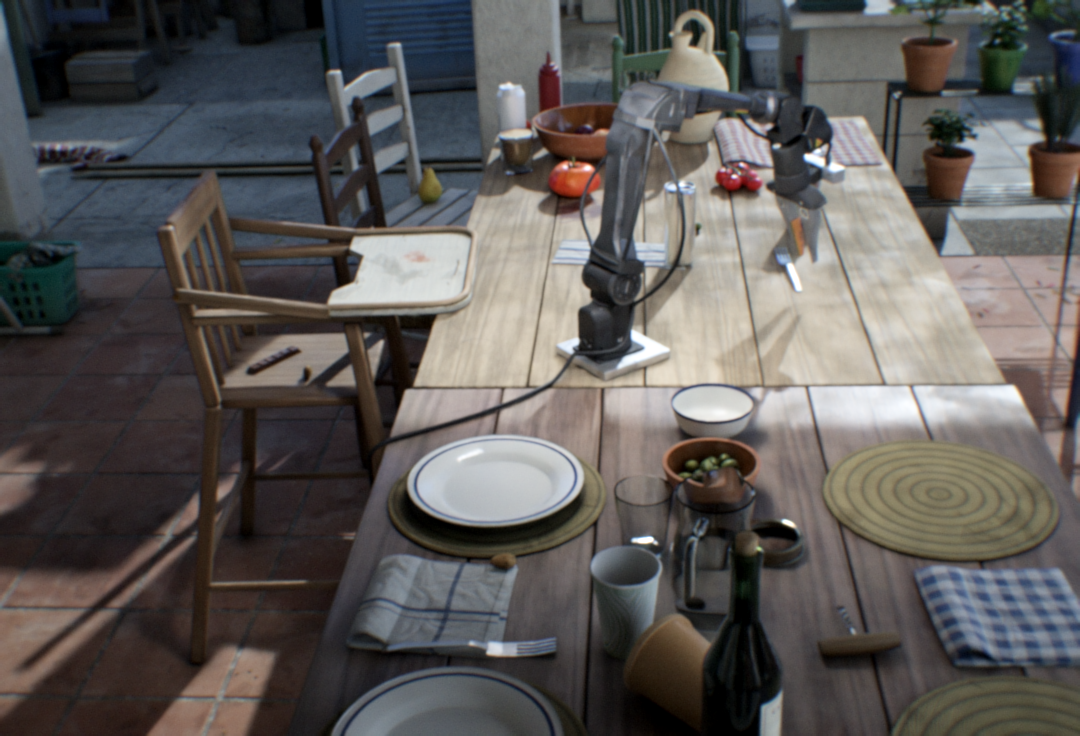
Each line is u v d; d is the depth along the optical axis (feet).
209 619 8.817
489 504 5.839
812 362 7.028
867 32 14.147
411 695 4.662
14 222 14.376
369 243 8.789
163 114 21.590
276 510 10.564
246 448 9.734
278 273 15.116
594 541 5.674
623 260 6.785
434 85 21.992
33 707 8.554
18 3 23.038
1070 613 5.009
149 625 9.283
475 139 19.522
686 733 4.541
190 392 12.509
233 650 8.988
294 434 11.678
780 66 17.188
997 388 6.673
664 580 5.339
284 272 15.136
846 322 7.457
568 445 6.354
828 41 14.221
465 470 6.111
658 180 9.831
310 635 9.098
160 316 14.161
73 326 14.030
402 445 6.427
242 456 9.779
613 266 6.838
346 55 21.752
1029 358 12.353
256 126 20.694
